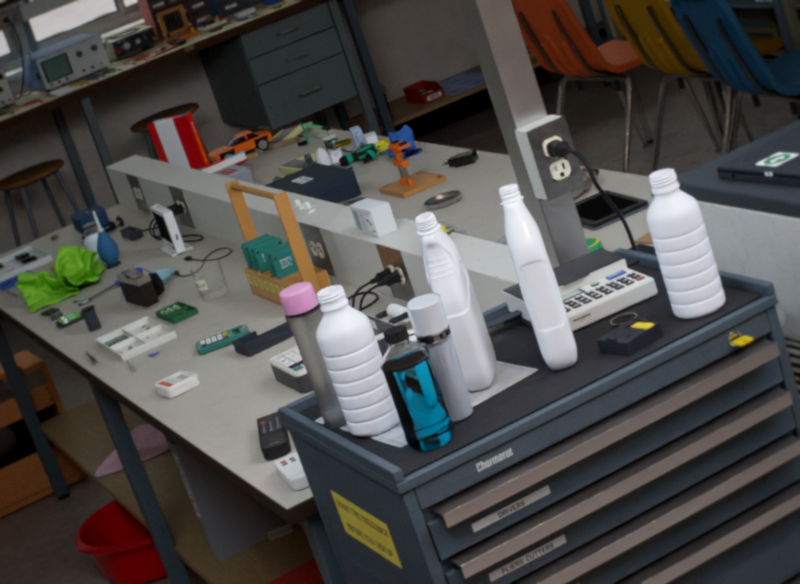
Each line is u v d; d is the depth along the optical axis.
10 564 5.100
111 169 5.398
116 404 4.088
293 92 7.739
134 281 4.172
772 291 2.515
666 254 2.493
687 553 2.498
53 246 5.213
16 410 5.462
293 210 4.105
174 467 4.706
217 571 3.980
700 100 7.639
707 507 2.523
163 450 4.844
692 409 2.488
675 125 7.374
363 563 2.628
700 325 2.487
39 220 8.022
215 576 3.957
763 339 2.524
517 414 2.398
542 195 2.879
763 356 2.492
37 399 5.487
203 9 8.060
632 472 2.440
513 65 2.857
